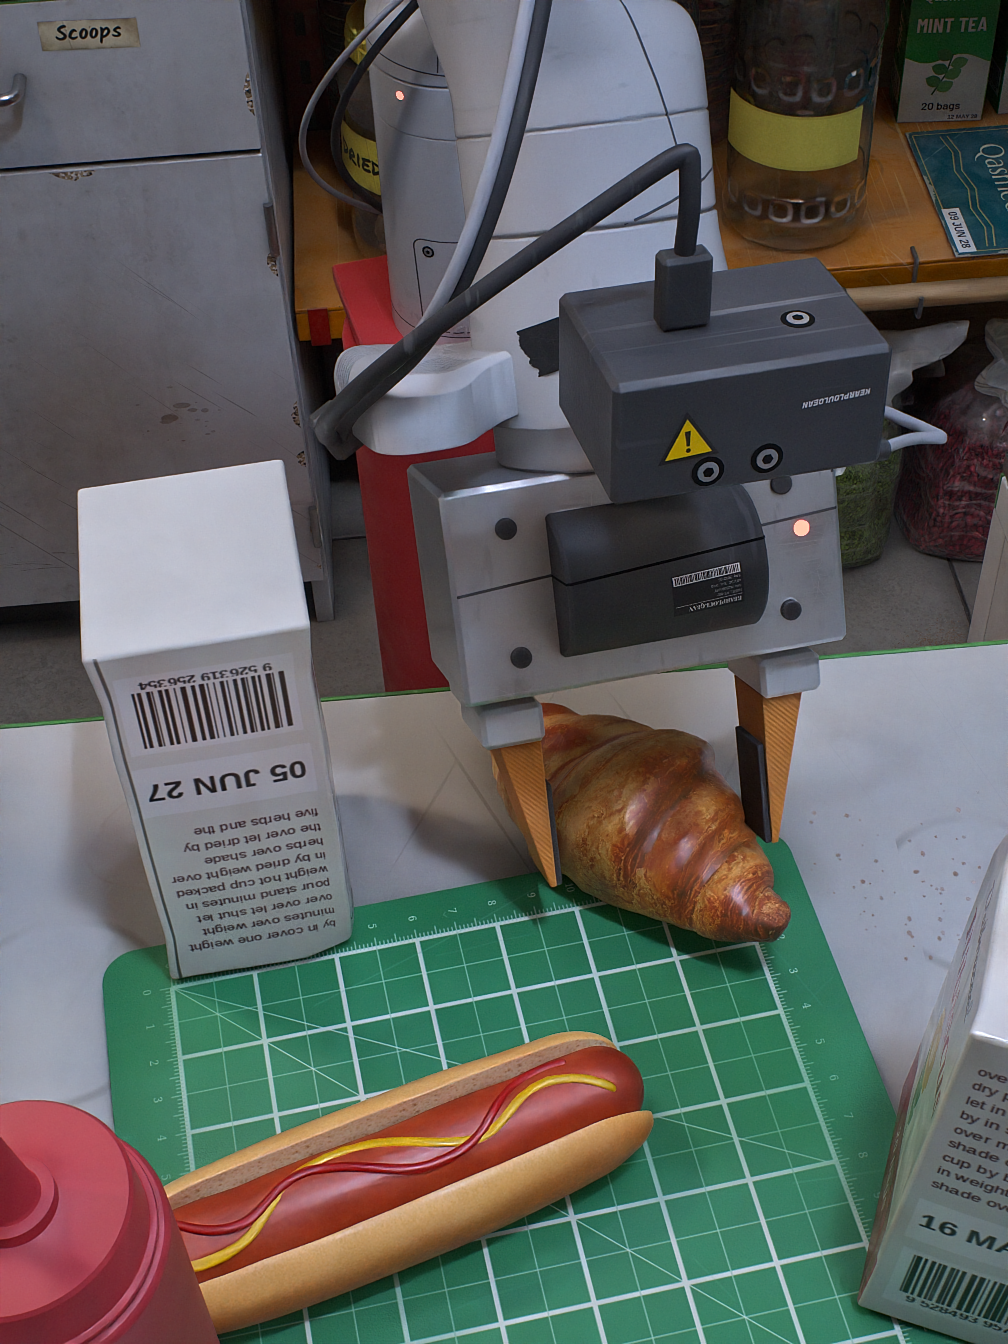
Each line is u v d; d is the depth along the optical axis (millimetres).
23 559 1874
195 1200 513
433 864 626
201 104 1535
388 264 1105
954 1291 490
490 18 496
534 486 529
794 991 582
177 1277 373
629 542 524
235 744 528
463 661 538
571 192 505
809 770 646
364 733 665
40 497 1818
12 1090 574
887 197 1793
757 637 556
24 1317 342
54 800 650
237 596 514
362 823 638
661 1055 569
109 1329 355
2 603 1915
